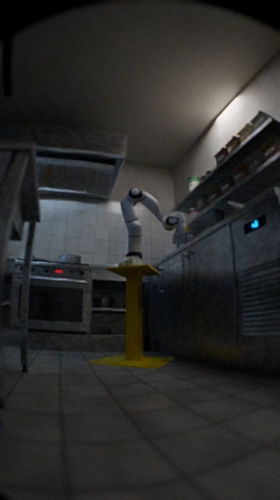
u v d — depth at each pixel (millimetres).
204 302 1587
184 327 1812
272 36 1258
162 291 2213
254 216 1191
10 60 1470
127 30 1434
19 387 812
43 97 2220
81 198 3323
